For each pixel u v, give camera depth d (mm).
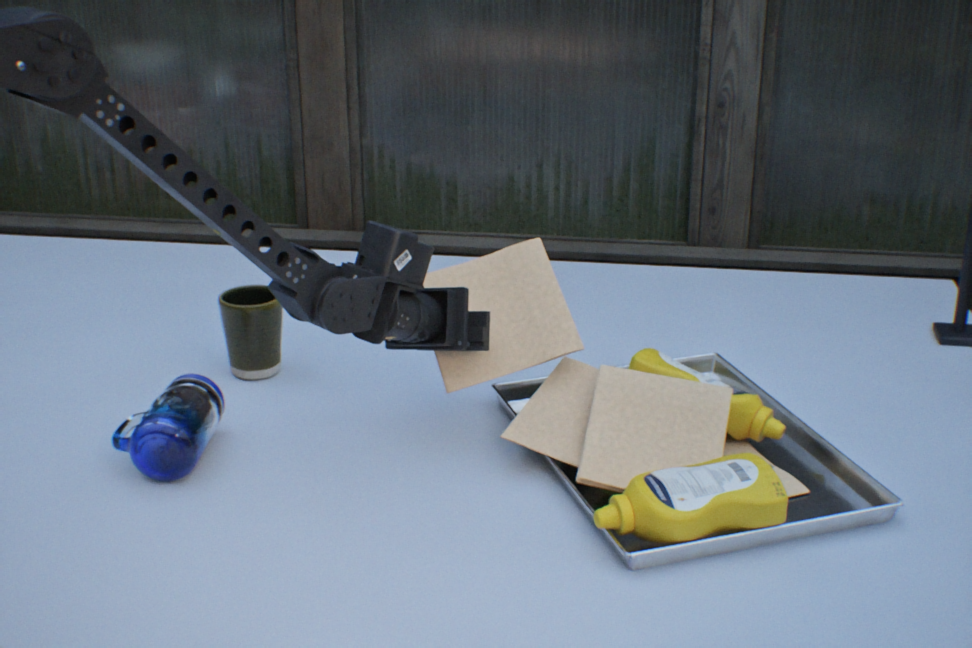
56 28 981
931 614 1180
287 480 1417
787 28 2133
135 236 2411
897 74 2135
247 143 2354
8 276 2036
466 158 2302
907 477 1421
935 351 1749
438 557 1271
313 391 1633
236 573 1245
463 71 2242
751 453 1328
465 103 2264
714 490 1264
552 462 1402
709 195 2249
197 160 2381
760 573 1243
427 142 2302
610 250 2290
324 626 1164
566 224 2321
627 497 1262
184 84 2328
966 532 1313
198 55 2303
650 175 2263
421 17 2217
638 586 1223
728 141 2208
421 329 1383
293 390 1636
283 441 1504
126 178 2417
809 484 1405
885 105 2157
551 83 2227
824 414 1568
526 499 1377
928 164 2184
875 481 1361
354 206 2357
